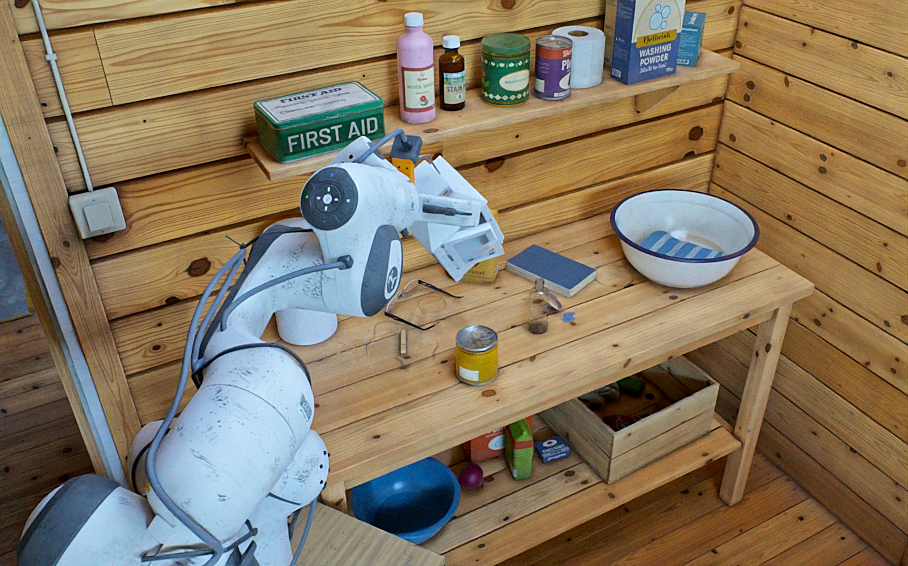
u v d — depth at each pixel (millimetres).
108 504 703
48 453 2423
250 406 729
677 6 1702
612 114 1965
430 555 1329
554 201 2012
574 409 2007
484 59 1619
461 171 1831
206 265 1640
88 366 1611
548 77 1645
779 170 2027
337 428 1476
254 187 1607
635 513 2207
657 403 2180
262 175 1603
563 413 2064
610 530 2160
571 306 1775
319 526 1381
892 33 1664
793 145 1967
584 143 1967
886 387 1921
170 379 1730
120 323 1611
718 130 2173
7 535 2175
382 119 1501
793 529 2154
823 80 1841
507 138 1848
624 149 2041
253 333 898
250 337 821
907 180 1731
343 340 1686
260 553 1083
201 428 704
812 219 1978
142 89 1415
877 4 1676
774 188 2057
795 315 2113
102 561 676
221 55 1452
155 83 1421
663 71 1772
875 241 1837
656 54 1737
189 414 723
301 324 1642
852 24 1739
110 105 1403
